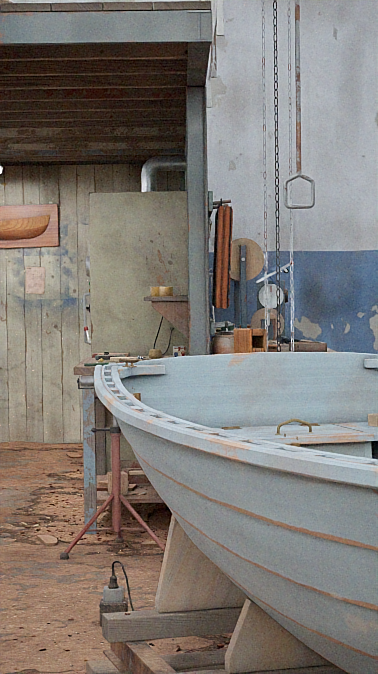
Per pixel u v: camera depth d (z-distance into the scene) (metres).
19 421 11.508
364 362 5.078
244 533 2.950
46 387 11.500
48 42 5.734
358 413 5.090
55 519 7.812
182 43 5.785
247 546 2.968
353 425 4.965
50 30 5.733
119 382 4.346
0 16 5.729
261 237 11.853
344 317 11.880
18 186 11.447
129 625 4.321
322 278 11.868
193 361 4.924
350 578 2.506
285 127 11.825
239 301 11.350
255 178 11.837
